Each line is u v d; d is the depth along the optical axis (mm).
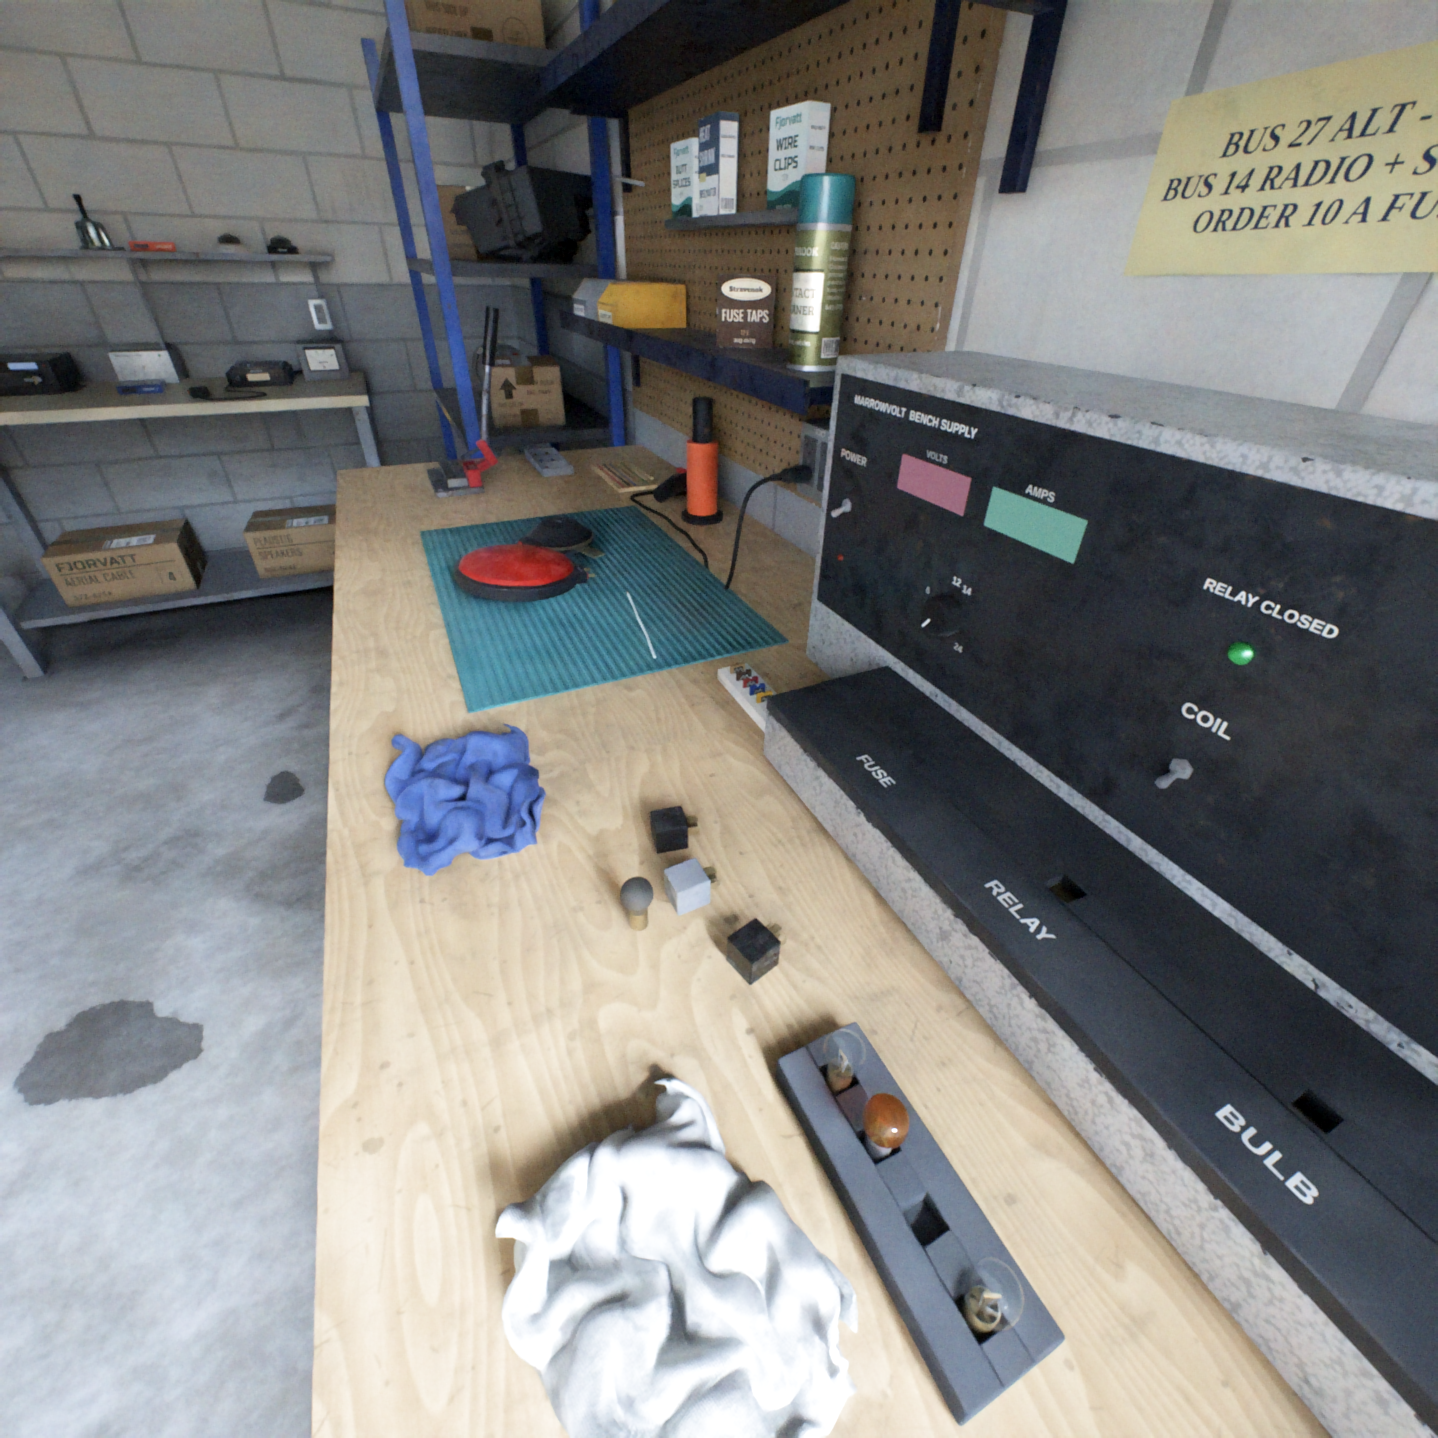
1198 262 538
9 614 2302
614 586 1037
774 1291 313
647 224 1437
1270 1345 314
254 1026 1350
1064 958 415
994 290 722
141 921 1554
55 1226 1069
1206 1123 336
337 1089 411
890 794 539
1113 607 460
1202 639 411
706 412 1202
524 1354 297
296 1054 1305
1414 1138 333
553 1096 410
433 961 486
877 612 706
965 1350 302
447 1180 372
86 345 2429
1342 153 448
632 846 586
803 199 770
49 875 1661
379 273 2683
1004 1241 354
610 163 1602
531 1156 383
